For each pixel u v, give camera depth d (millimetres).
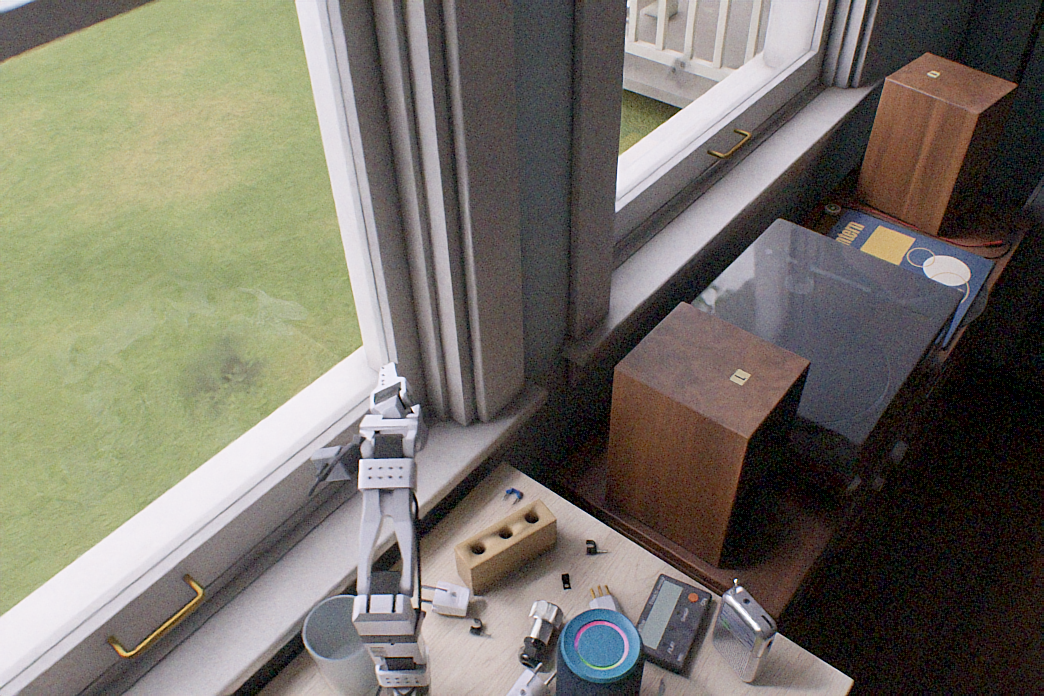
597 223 1222
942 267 1728
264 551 1075
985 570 1937
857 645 1818
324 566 1060
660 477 1215
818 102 1865
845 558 1871
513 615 1076
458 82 868
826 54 1874
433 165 934
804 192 1984
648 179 1498
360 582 825
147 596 947
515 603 1088
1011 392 2329
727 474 1116
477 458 1185
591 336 1346
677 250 1498
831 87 1913
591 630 918
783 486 1357
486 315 1096
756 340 1175
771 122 1799
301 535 1093
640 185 1485
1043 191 1976
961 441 2210
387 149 943
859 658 1797
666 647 1021
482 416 1214
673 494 1217
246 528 1032
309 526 1103
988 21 2537
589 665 892
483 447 1192
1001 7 2492
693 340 1178
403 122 906
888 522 2039
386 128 928
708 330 1191
